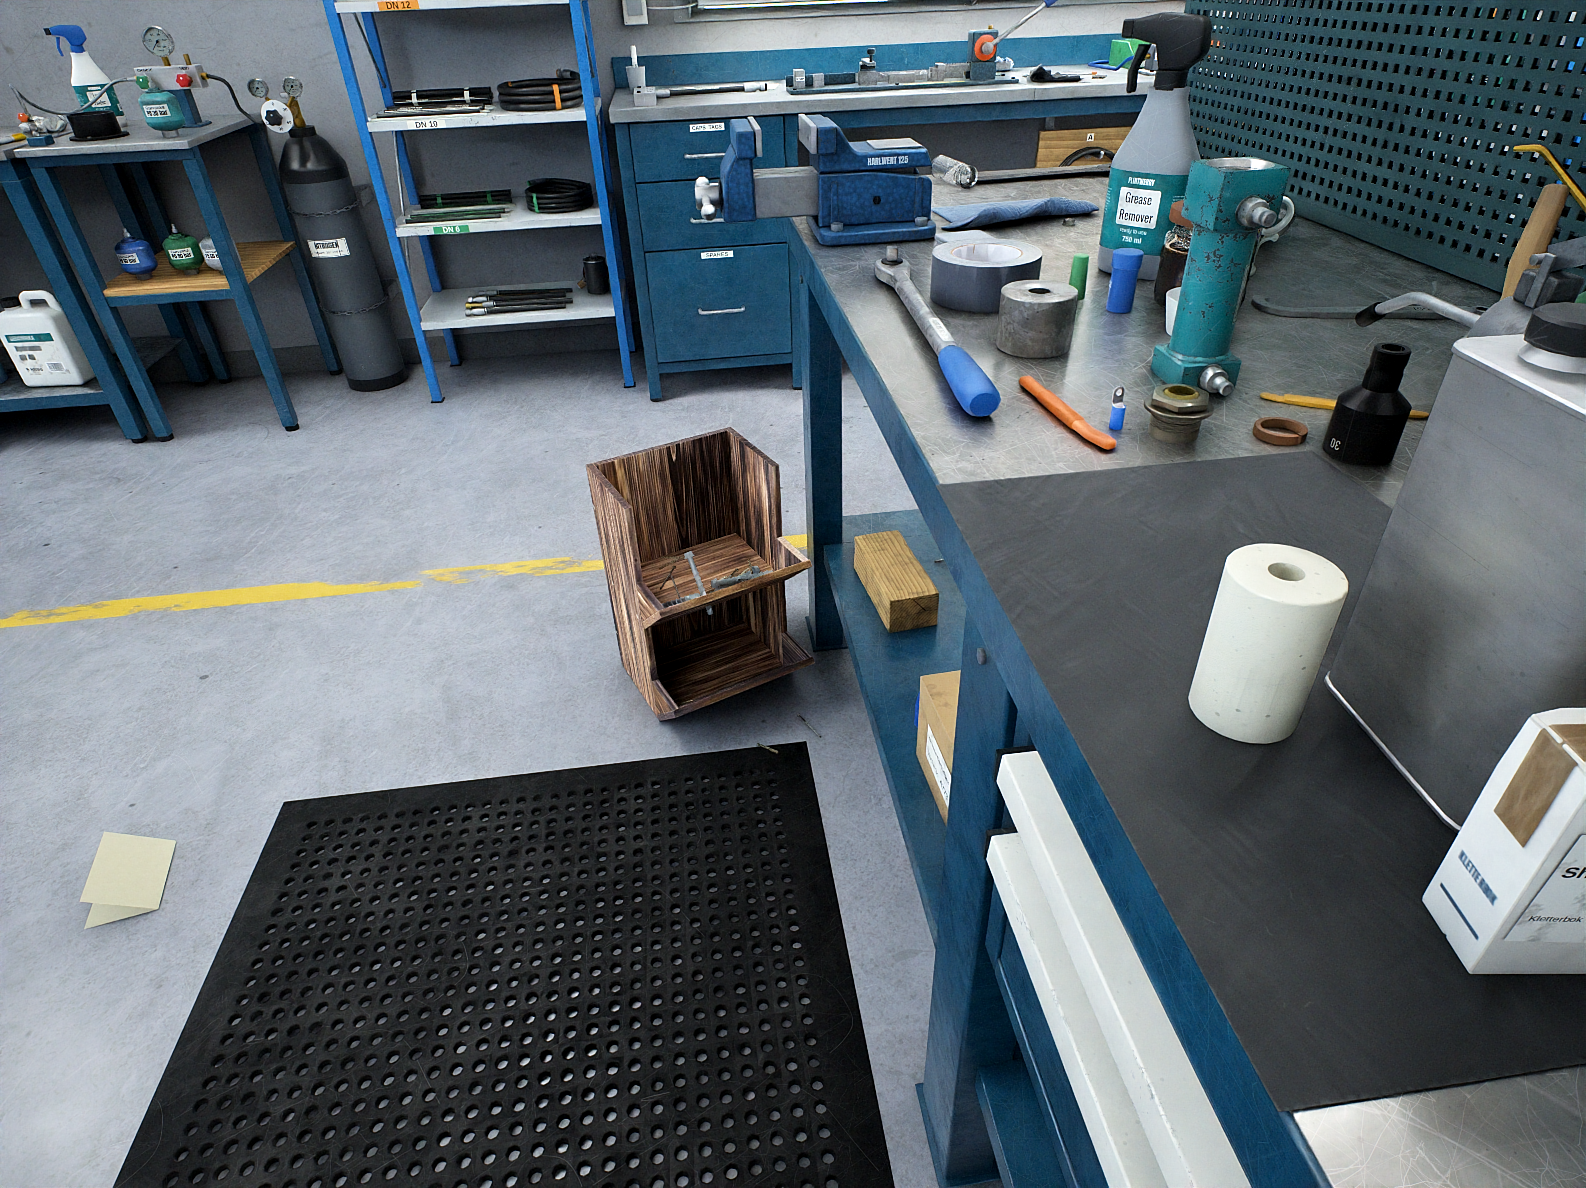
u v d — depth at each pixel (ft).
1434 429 1.290
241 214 10.360
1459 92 3.386
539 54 9.872
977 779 2.517
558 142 10.368
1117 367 2.839
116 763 5.747
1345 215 4.027
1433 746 1.337
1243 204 2.364
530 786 5.440
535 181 10.057
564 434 9.623
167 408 10.581
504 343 11.543
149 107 8.198
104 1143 3.854
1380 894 1.234
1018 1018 2.366
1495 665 1.214
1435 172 3.532
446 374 11.192
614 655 6.488
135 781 5.611
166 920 4.766
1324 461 2.270
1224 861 1.287
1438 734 1.325
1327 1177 0.959
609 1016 4.217
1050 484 2.218
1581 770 0.959
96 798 5.503
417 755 5.718
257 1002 4.330
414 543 7.866
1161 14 3.186
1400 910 1.213
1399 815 1.345
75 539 8.117
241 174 10.140
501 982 4.377
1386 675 1.426
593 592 7.155
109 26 9.260
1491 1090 1.024
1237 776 1.418
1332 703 1.547
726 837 5.059
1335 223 4.093
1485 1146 0.977
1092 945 1.624
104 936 4.698
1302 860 1.284
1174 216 3.139
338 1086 4.009
